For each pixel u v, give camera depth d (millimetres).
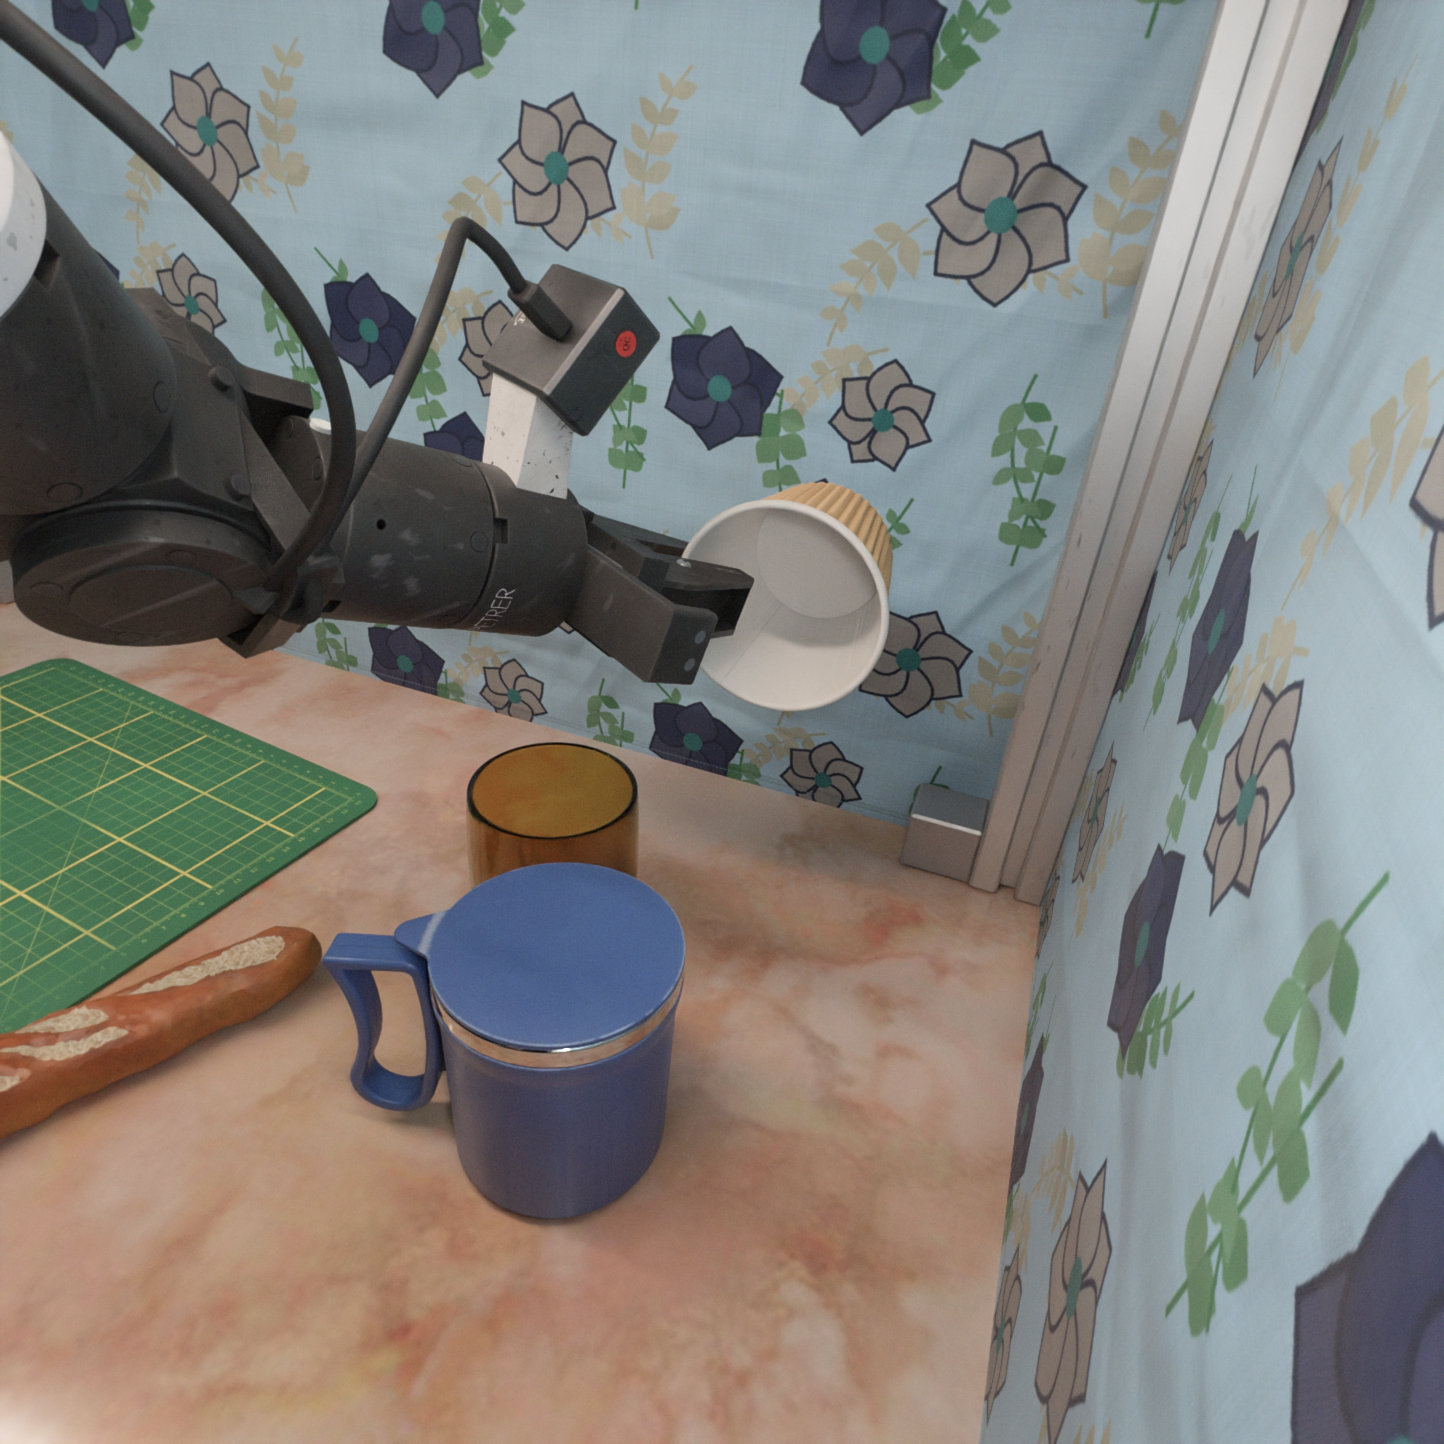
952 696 514
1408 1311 94
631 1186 348
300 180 505
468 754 591
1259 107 332
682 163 435
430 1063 346
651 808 559
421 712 629
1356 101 261
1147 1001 229
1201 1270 150
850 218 421
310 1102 374
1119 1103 230
